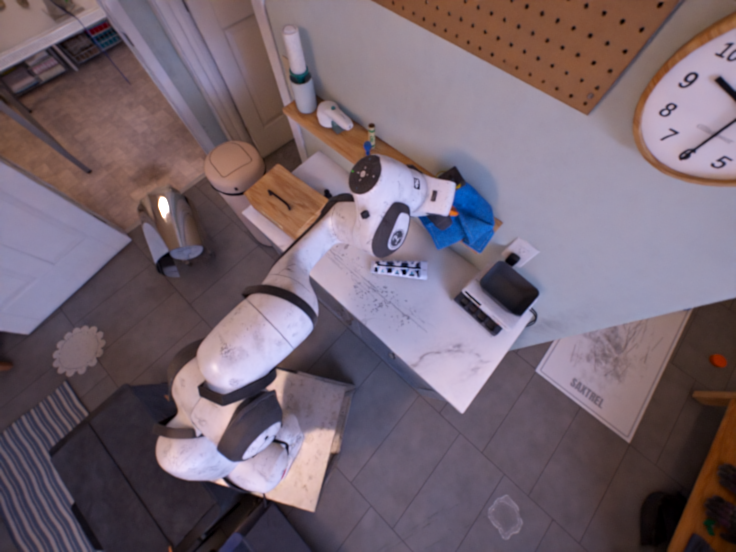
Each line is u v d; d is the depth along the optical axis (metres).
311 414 1.022
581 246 0.681
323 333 1.873
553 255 0.762
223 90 1.835
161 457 0.439
